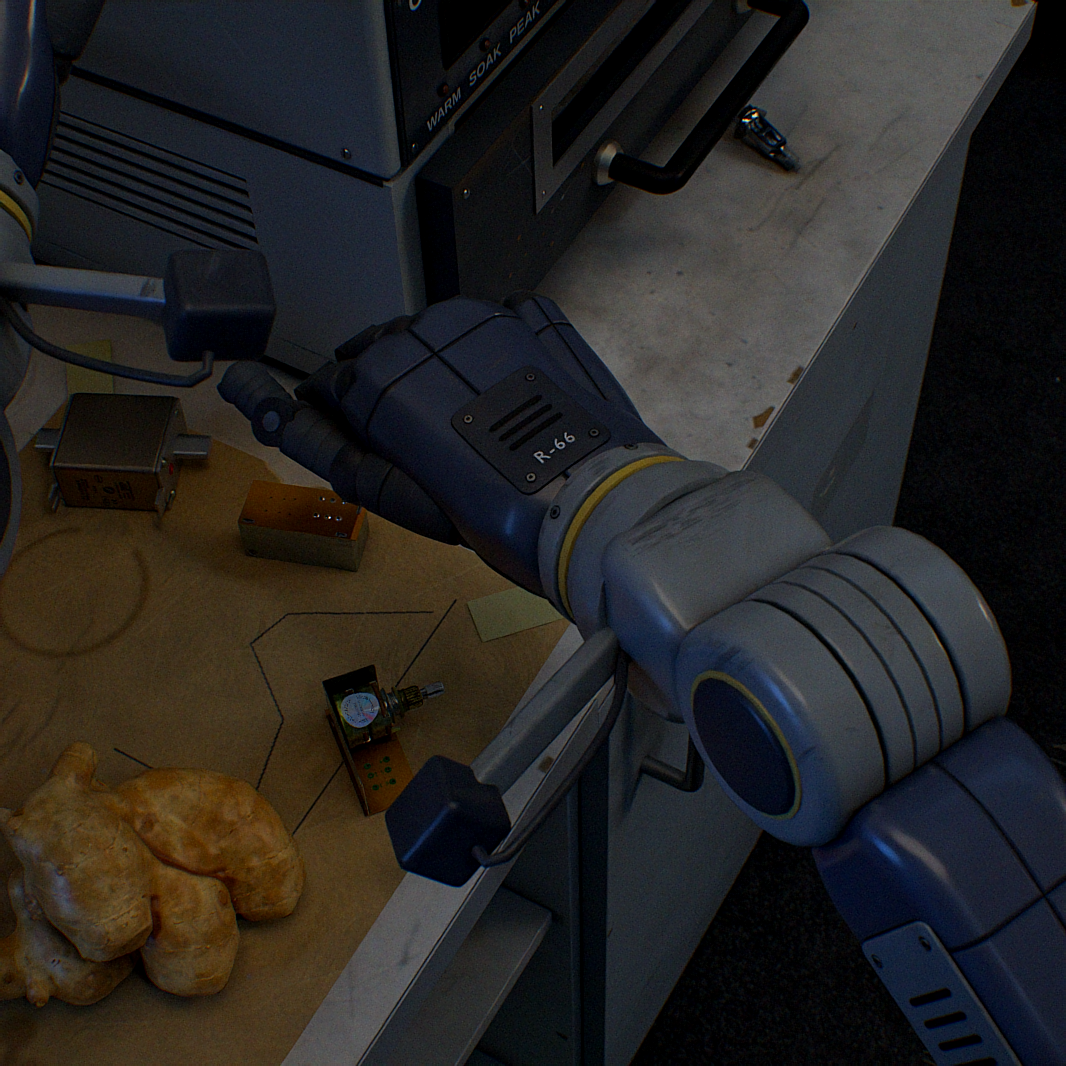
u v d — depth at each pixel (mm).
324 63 682
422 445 566
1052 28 2224
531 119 764
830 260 904
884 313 1091
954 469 1813
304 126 716
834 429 1092
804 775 452
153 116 763
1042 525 1769
